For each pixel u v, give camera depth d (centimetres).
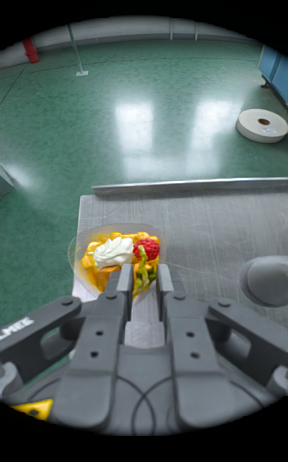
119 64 201.7
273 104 160.2
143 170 133.1
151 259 16.4
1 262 110.3
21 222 120.9
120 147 143.3
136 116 157.9
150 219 24.6
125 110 162.2
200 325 6.8
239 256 22.1
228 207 24.8
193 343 6.0
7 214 123.9
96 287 17.0
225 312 8.2
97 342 6.1
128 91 175.1
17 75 209.7
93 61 209.5
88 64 206.5
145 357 6.1
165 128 149.9
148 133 148.3
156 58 205.0
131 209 25.4
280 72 132.0
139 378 5.3
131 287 11.4
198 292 20.7
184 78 182.0
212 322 8.5
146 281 11.0
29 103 177.3
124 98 170.2
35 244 114.1
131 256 16.4
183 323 7.0
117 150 142.2
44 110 169.9
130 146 143.2
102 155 140.8
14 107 176.5
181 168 132.3
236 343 8.6
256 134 134.9
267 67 145.9
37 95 182.8
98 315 8.1
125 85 180.2
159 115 157.1
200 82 177.8
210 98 165.3
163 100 166.2
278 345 6.2
